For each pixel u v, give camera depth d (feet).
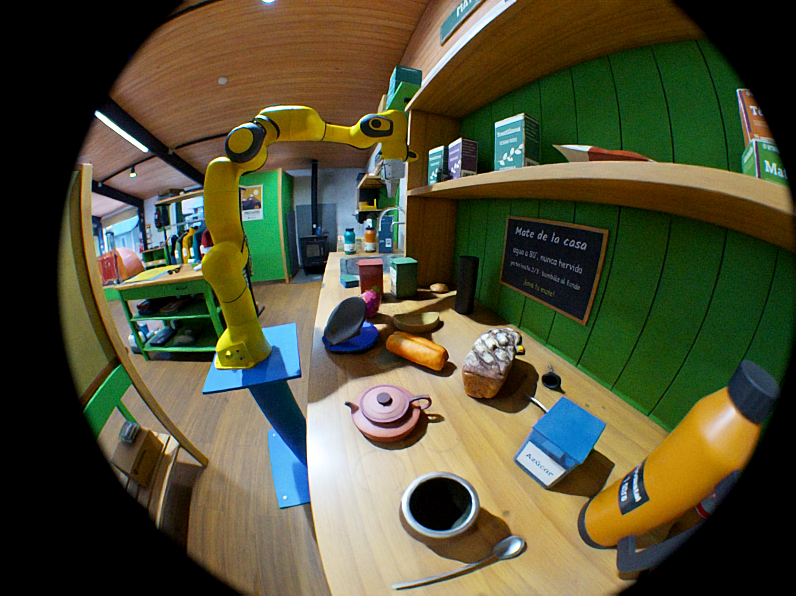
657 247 0.780
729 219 0.256
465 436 0.907
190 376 3.179
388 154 2.012
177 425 1.761
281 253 10.247
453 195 2.206
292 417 2.031
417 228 2.770
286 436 1.980
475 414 1.050
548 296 1.606
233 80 3.247
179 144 4.404
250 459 2.068
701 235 0.505
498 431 0.924
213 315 3.803
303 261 11.987
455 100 1.924
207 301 3.650
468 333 1.915
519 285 1.918
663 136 0.562
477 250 2.548
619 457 0.572
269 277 10.286
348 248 4.946
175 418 1.868
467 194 1.970
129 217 5.308
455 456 0.792
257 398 1.712
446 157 2.181
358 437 0.861
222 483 1.336
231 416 2.754
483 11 1.400
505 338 1.243
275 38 2.505
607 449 0.650
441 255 3.035
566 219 1.394
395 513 0.500
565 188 0.897
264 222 9.335
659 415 0.652
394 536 0.397
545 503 0.484
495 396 1.179
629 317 0.978
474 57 1.110
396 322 1.943
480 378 1.066
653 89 0.470
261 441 2.526
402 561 0.292
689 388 0.511
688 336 0.586
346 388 1.188
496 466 0.720
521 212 1.824
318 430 0.852
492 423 0.980
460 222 2.839
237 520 0.877
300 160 10.685
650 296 0.842
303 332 6.482
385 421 0.857
